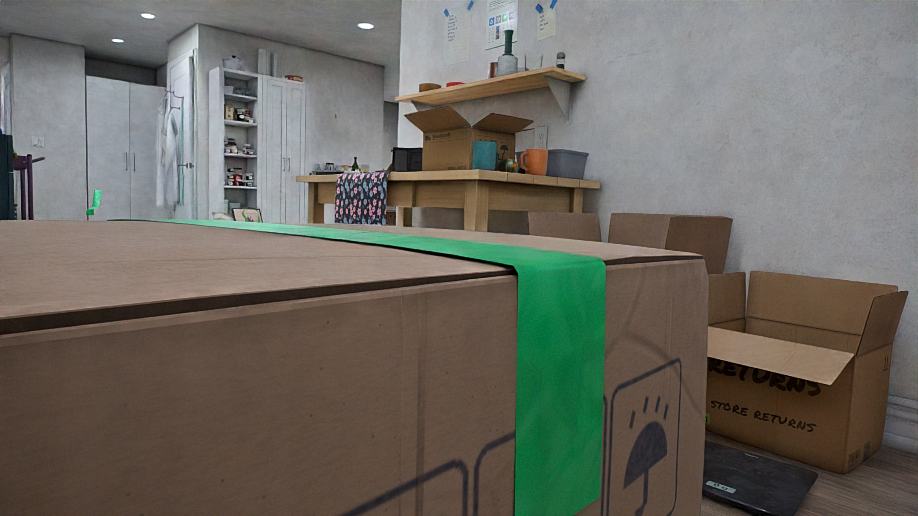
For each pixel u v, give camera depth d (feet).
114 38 20.789
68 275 0.335
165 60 23.855
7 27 19.890
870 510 4.175
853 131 5.605
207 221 1.038
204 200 19.199
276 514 0.328
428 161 7.269
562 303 0.561
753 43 6.264
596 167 7.798
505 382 0.499
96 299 0.271
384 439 0.392
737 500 4.090
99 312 0.259
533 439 0.537
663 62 7.041
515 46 8.818
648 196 7.240
